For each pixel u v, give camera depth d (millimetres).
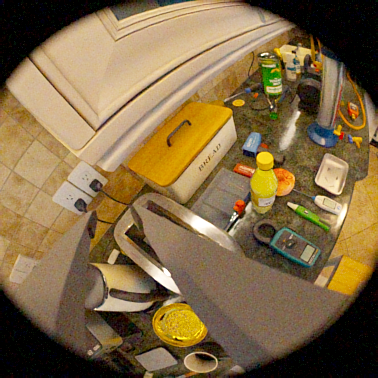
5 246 332
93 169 481
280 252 403
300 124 595
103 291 298
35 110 82
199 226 339
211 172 619
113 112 127
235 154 624
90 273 323
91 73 100
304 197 469
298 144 559
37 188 382
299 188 488
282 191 454
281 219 466
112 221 646
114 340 293
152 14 95
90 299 291
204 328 367
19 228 366
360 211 1026
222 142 581
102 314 379
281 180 497
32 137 318
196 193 598
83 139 121
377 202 965
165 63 137
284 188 452
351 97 565
